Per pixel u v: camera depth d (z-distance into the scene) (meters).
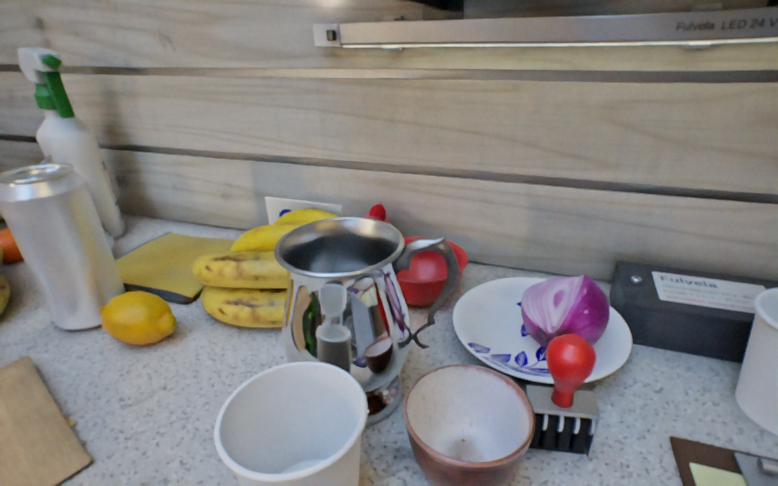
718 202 0.426
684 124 0.408
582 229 0.482
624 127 0.425
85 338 0.436
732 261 0.445
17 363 0.384
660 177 0.434
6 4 0.612
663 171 0.430
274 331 0.438
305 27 0.487
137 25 0.558
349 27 0.443
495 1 0.415
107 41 0.584
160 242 0.597
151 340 0.412
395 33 0.431
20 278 0.545
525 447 0.244
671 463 0.298
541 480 0.289
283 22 0.493
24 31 0.623
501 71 0.450
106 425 0.340
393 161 0.522
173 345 0.422
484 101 0.458
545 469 0.296
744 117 0.391
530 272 0.524
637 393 0.353
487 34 0.404
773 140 0.391
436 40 0.421
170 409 0.352
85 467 0.308
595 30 0.375
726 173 0.414
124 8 0.553
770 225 0.420
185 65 0.560
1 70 0.686
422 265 0.516
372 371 0.298
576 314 0.342
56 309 0.427
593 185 0.469
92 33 0.586
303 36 0.492
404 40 0.431
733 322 0.366
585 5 0.393
